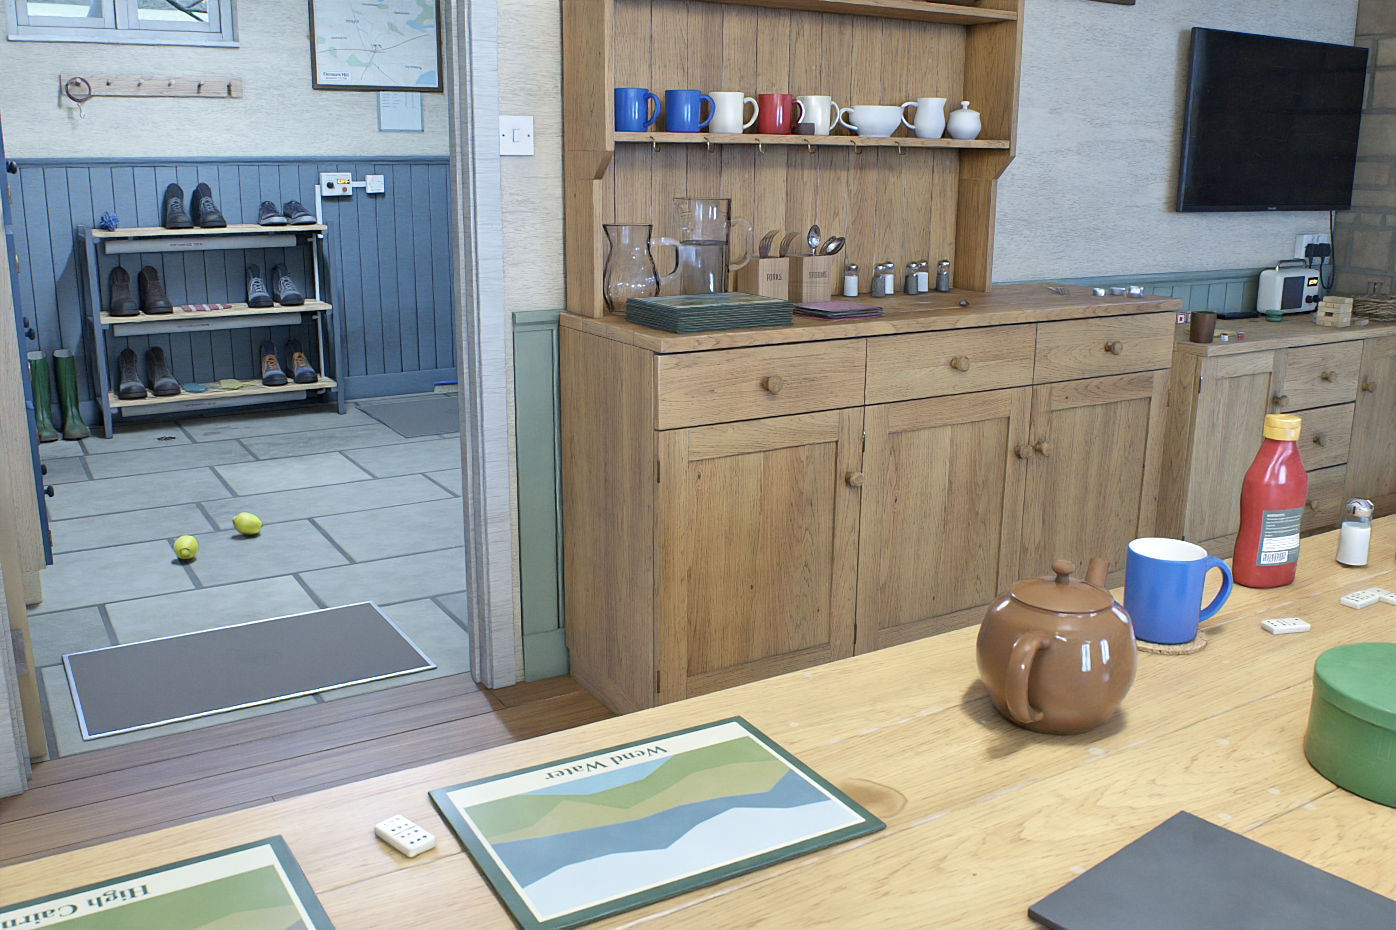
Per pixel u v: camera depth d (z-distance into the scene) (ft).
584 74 8.537
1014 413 9.862
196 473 16.088
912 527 9.573
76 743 8.666
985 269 10.791
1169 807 3.132
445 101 20.718
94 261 17.350
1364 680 3.247
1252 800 3.164
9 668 7.922
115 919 2.590
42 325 18.189
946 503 9.712
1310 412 12.400
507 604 9.559
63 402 18.176
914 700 3.757
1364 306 13.180
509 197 8.897
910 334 9.102
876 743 3.479
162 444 17.666
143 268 18.425
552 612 9.814
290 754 8.571
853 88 10.116
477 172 8.682
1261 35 12.566
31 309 18.063
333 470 16.292
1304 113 13.217
